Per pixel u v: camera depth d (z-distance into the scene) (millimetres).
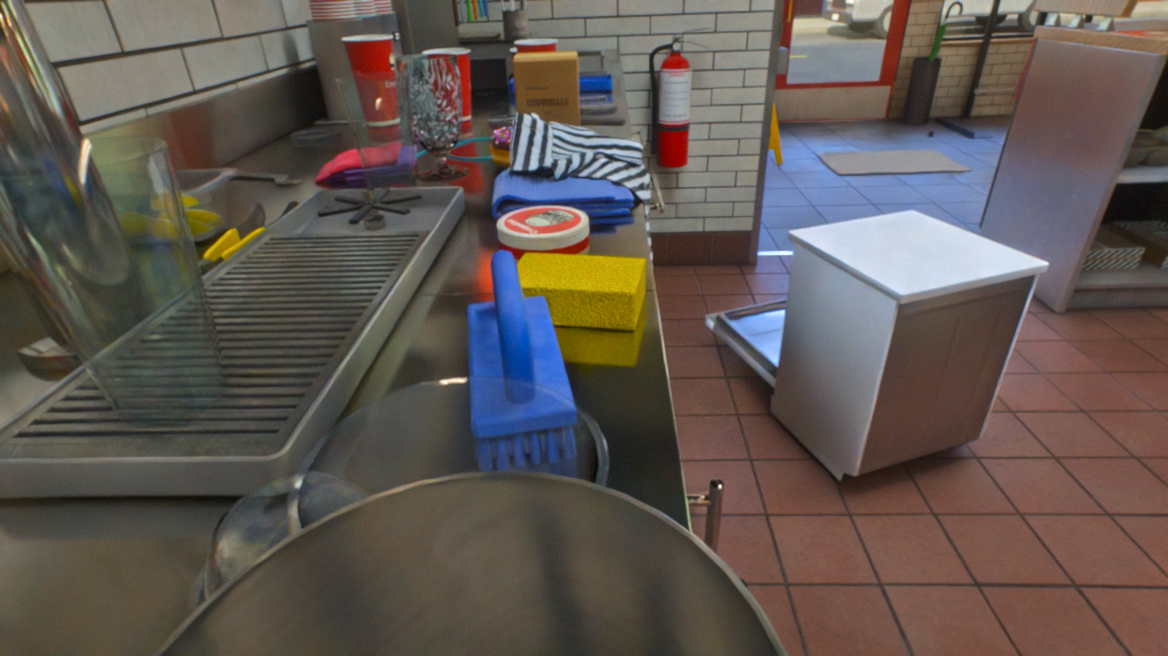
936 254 1445
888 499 1554
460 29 2382
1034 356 2089
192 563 316
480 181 893
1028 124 2471
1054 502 1528
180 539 330
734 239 2762
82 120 780
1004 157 2620
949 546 1423
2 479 350
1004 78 5115
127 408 391
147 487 350
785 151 4515
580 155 846
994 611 1280
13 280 638
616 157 882
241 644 99
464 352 486
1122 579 1337
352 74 1266
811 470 1655
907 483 1600
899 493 1570
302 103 1287
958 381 1493
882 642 1228
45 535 336
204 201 856
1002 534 1448
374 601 118
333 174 914
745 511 1537
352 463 378
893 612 1288
